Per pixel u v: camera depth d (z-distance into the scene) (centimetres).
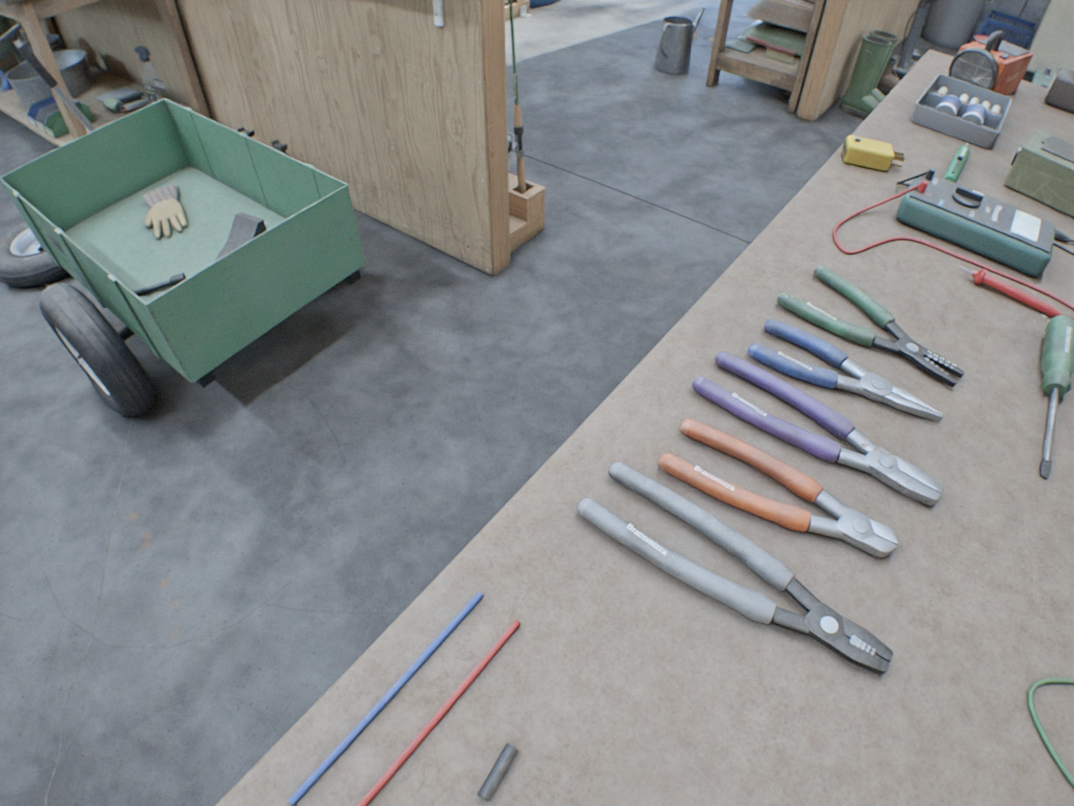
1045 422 49.9
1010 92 102.6
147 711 114.2
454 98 169.3
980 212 65.8
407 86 177.4
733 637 37.7
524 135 279.1
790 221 69.5
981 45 98.8
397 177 206.4
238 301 136.7
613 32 383.4
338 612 130.1
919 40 411.3
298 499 148.8
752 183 254.6
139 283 158.8
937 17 396.8
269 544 140.4
